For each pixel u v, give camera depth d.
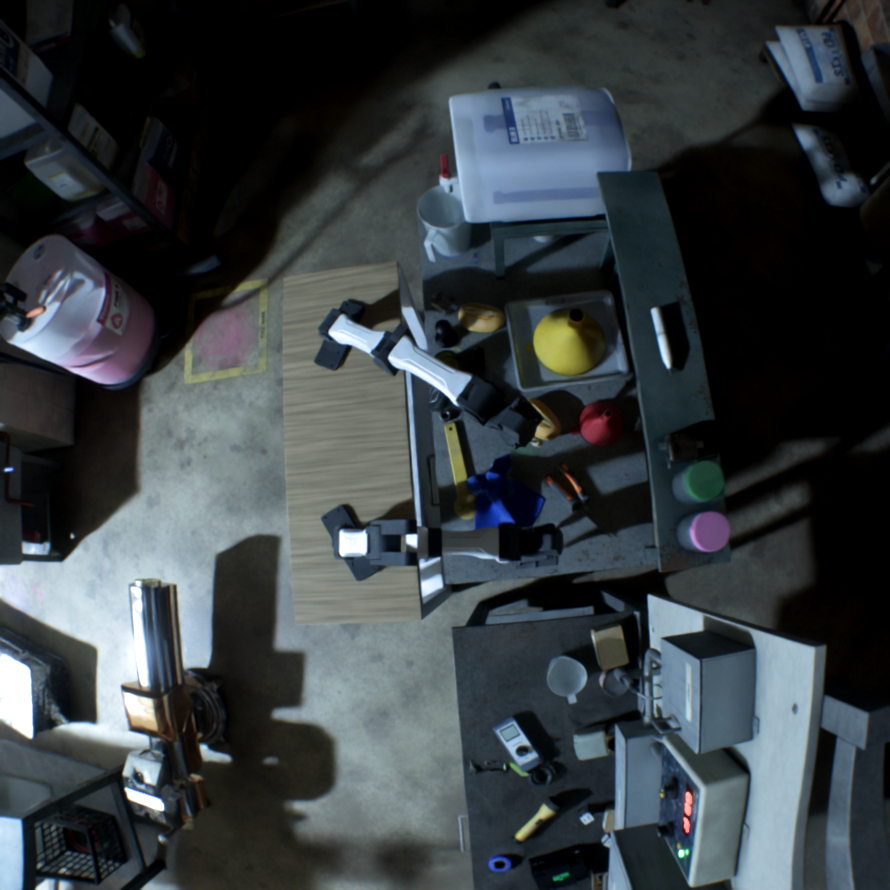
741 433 2.314
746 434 2.311
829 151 2.334
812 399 2.296
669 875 0.728
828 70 2.200
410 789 2.245
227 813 2.295
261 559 2.445
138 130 2.072
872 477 2.214
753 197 2.451
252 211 2.695
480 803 1.412
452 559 1.573
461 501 1.576
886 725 0.395
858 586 2.155
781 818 0.513
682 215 2.472
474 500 1.573
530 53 2.692
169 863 2.271
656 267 1.038
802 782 0.485
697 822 0.640
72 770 2.203
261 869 2.235
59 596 2.529
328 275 1.687
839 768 0.433
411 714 2.294
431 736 2.272
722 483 0.876
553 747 1.418
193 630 2.433
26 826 1.540
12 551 2.127
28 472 2.647
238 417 2.544
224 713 2.319
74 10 1.595
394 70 2.753
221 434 2.541
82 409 2.650
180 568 2.477
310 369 1.650
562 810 1.386
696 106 2.553
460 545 1.196
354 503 1.585
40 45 1.572
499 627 1.478
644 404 1.006
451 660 2.310
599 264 1.628
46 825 2.166
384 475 1.587
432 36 2.776
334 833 2.241
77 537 2.558
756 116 2.516
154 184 2.339
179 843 2.286
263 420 2.529
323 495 1.596
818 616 2.163
